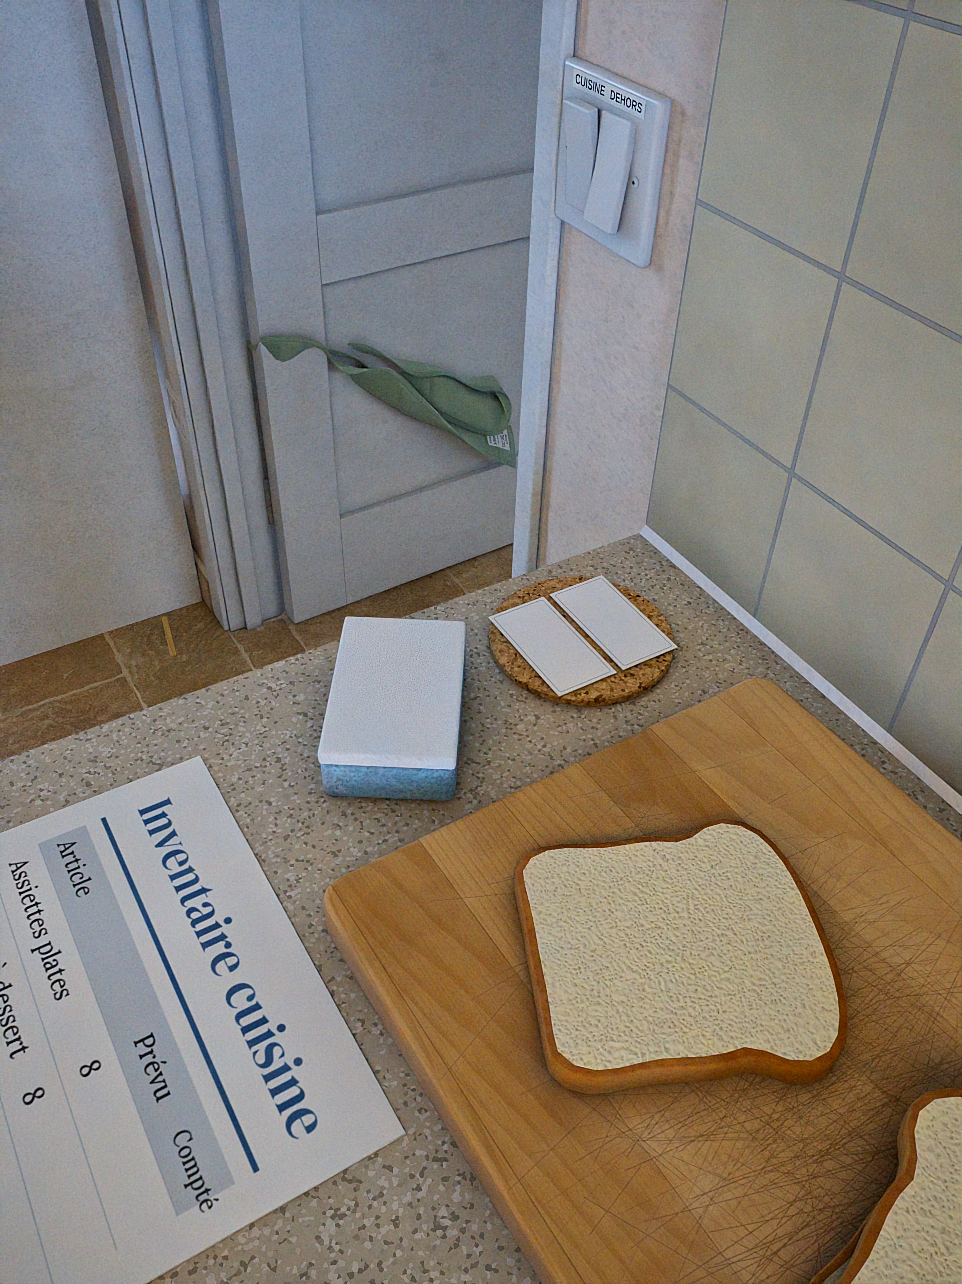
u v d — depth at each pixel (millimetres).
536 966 404
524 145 1650
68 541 1791
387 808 502
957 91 395
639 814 475
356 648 534
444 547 2051
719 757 501
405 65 1475
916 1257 321
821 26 436
